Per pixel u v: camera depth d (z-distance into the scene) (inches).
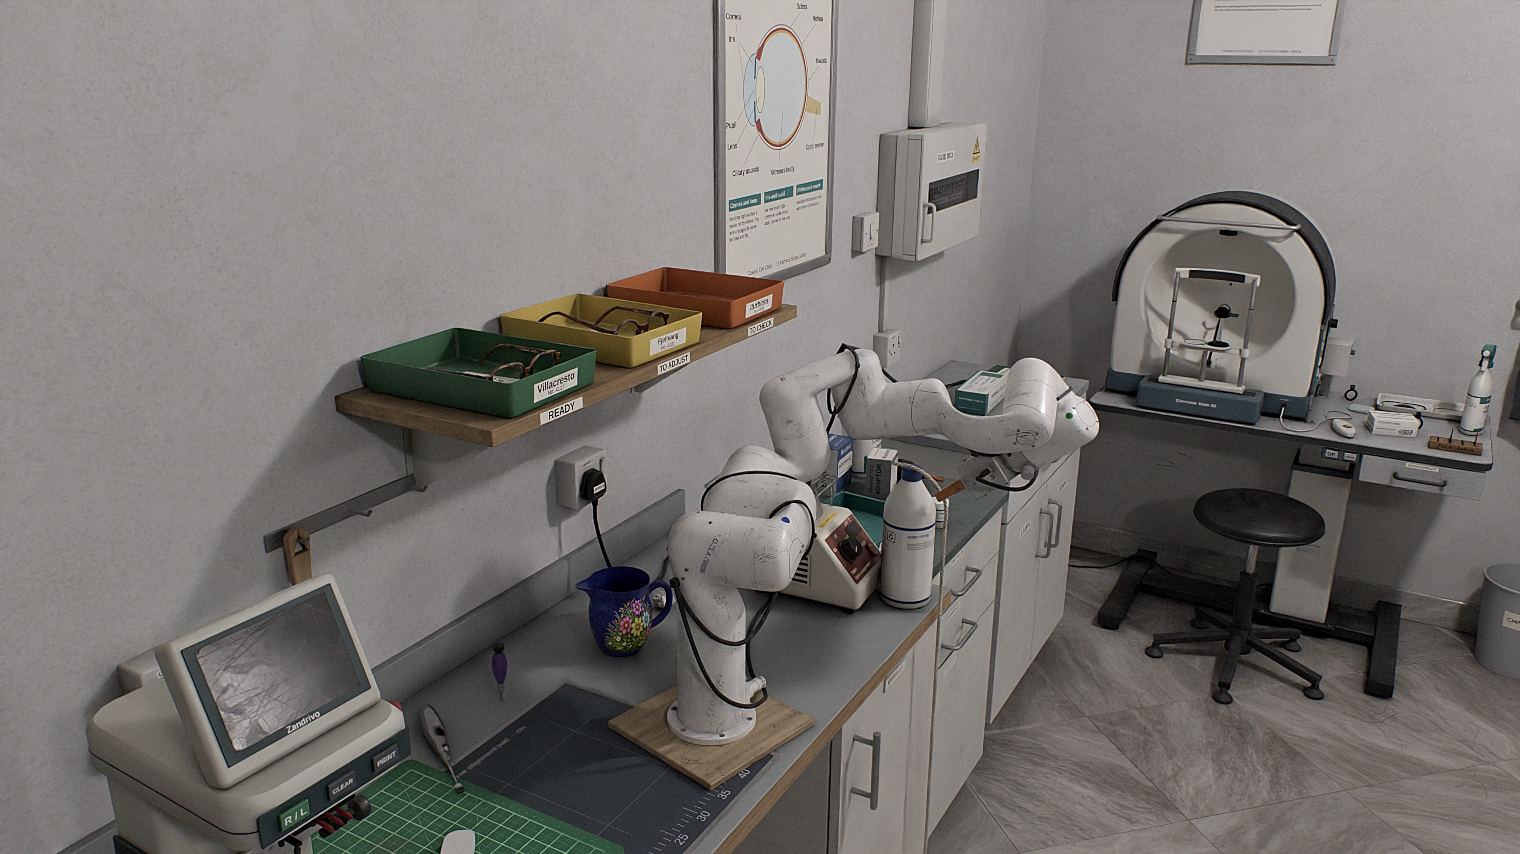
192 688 35.66
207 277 51.71
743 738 62.18
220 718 36.06
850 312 112.72
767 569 57.78
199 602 54.19
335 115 56.20
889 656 71.39
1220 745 121.95
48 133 44.92
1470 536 142.70
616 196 76.76
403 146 60.19
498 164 66.52
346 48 56.13
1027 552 120.16
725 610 60.06
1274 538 125.21
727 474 64.02
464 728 63.73
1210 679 134.31
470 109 63.90
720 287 80.10
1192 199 138.24
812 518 61.28
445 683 68.08
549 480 75.60
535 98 68.32
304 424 57.65
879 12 107.02
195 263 51.09
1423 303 138.17
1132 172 150.42
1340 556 150.89
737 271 91.81
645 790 58.61
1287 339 130.36
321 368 57.98
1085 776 116.61
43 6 44.05
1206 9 140.73
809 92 97.26
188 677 35.64
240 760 36.26
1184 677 134.64
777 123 93.41
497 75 65.28
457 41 62.25
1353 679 134.74
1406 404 138.38
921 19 113.42
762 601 78.03
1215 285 142.42
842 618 75.86
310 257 56.29
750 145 90.29
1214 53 141.61
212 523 54.06
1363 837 108.51
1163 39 144.24
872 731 73.23
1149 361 138.70
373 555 63.18
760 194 92.94
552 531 76.81
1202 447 155.78
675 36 79.57
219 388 53.17
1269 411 133.40
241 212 52.64
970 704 107.98
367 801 45.90
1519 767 119.22
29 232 44.91
